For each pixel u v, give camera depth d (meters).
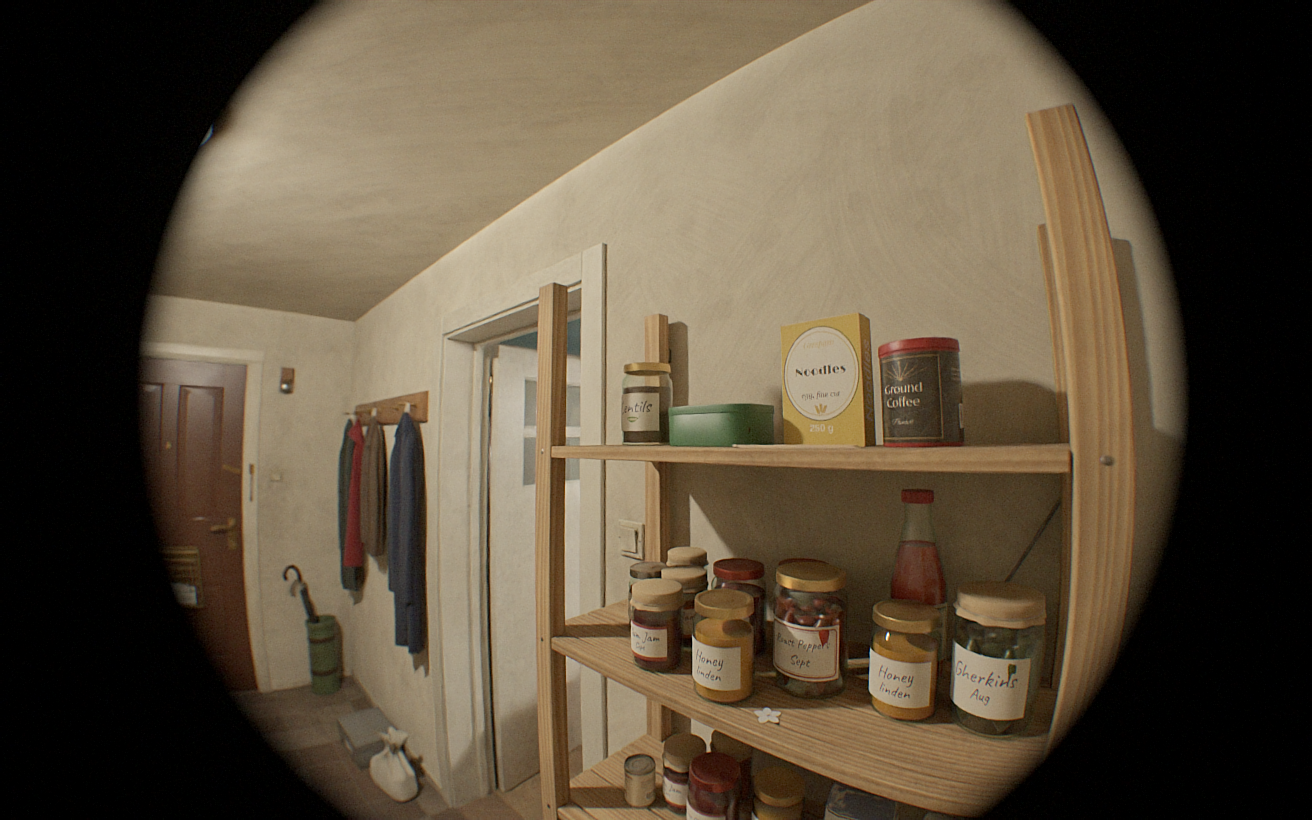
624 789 0.742
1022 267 0.580
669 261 1.027
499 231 1.588
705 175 0.971
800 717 0.489
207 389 2.304
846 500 0.731
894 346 0.502
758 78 0.890
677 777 0.687
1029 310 0.573
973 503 0.608
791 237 0.826
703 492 0.924
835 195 0.772
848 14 0.760
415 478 1.820
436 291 1.950
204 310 2.280
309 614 2.469
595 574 1.110
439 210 1.518
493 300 1.550
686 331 0.981
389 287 2.287
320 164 1.185
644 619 0.617
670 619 0.617
